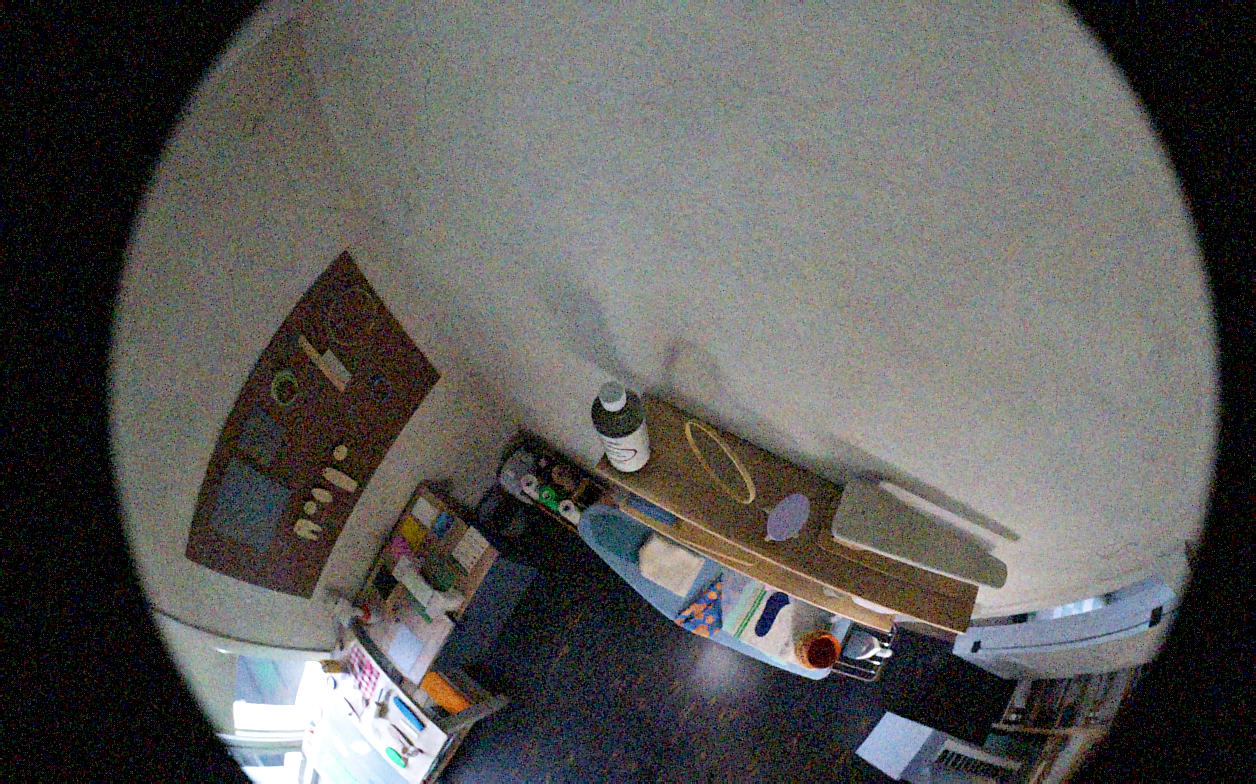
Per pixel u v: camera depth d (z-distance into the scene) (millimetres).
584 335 758
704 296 489
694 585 1308
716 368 611
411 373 1289
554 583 2085
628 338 678
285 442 767
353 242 827
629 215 434
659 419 786
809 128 242
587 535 1415
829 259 341
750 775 1368
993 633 1304
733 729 1573
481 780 1257
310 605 916
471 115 382
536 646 1869
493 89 331
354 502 1149
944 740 830
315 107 429
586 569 2135
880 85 175
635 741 1548
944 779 623
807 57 187
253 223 435
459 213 611
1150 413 123
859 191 264
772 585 929
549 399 1286
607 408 538
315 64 301
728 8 175
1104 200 89
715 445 754
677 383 719
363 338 936
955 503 521
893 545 530
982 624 1534
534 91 320
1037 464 331
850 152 239
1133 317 113
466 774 1263
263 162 368
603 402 526
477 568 1357
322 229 691
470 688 1527
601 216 458
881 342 383
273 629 654
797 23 164
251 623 527
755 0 160
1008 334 259
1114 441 195
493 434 2027
